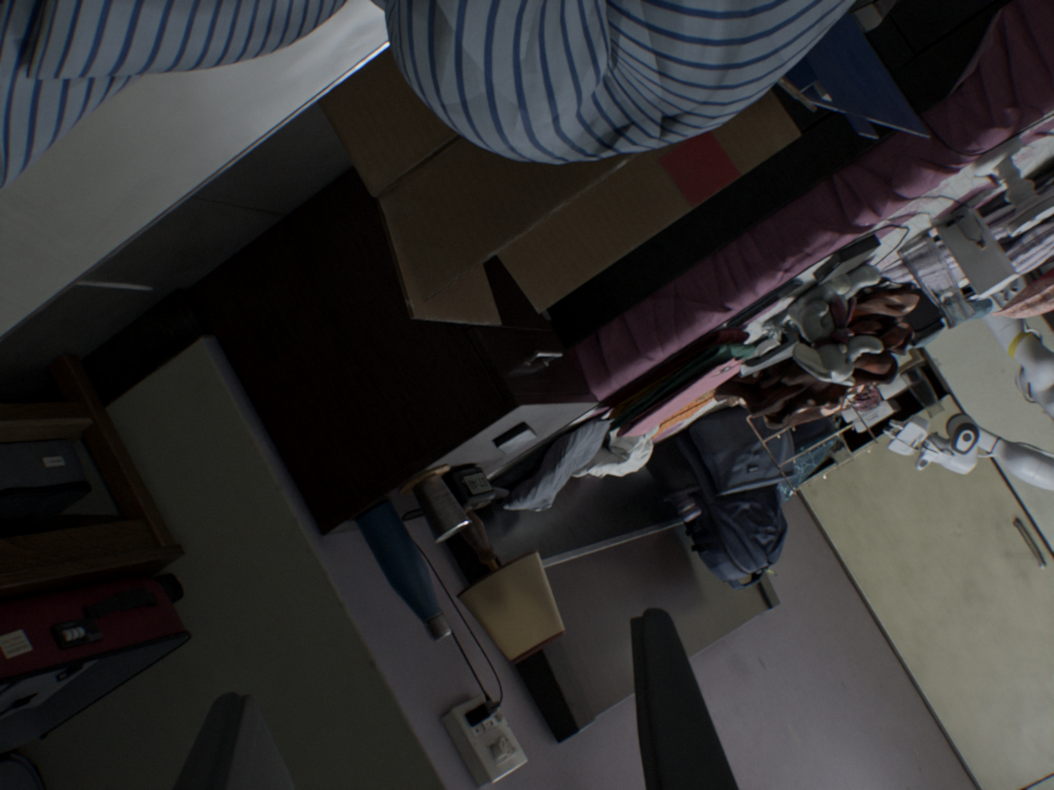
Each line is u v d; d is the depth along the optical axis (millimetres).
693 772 112
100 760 3041
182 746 2980
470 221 1161
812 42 395
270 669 2917
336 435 2893
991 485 6257
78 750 3058
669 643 124
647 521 4322
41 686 2834
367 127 1206
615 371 3231
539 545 3560
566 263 1375
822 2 386
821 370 3375
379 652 2872
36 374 2986
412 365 2841
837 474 6460
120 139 585
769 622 5122
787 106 3084
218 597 2953
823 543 6423
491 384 2790
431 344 2829
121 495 2916
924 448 5614
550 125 376
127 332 3003
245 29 453
